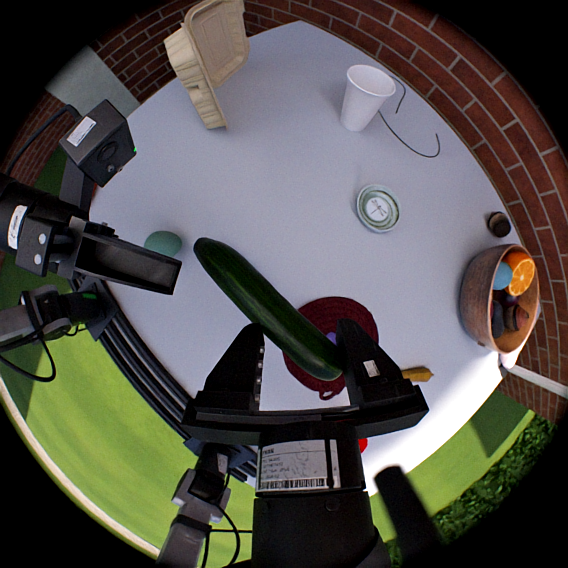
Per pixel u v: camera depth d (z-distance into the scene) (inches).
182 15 17.98
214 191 15.58
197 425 4.04
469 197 15.46
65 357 52.23
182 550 4.70
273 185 15.55
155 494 54.88
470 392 16.29
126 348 15.48
